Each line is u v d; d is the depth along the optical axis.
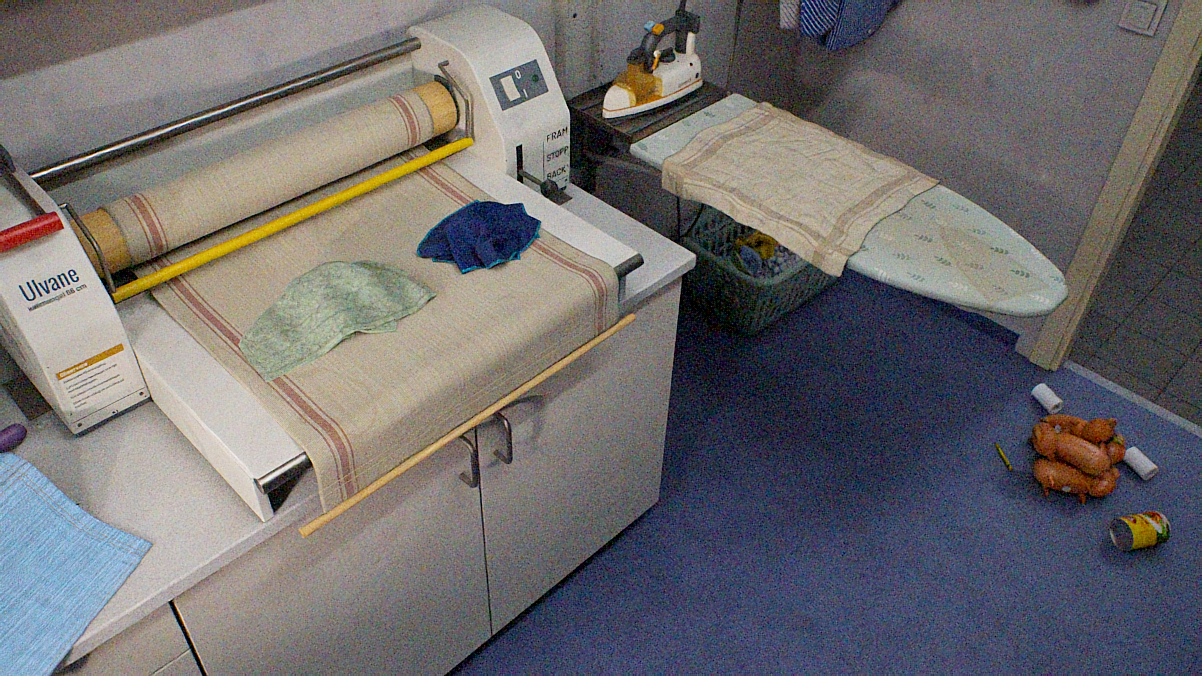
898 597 2.143
